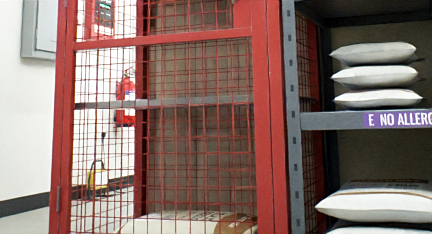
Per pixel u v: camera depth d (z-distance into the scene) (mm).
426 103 2110
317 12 2141
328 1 1940
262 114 1694
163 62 2518
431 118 1525
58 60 1983
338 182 2154
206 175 2350
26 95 3671
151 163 2446
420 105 2116
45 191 3756
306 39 2143
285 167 1642
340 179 2164
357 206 1582
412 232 1530
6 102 3496
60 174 1896
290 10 1715
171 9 2555
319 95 2206
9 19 3590
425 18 2141
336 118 1611
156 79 2514
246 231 1849
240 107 2356
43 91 3832
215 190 2301
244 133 2329
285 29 1709
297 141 1633
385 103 1688
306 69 2291
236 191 2294
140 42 1884
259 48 1737
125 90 4599
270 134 1676
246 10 1775
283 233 1607
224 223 1887
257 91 1713
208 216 1995
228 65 2409
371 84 1717
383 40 2208
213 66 2432
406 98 1666
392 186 1676
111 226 2983
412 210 1528
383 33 2213
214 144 2364
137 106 1920
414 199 1541
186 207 2327
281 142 1658
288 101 1664
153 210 2401
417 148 2091
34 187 3660
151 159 2449
